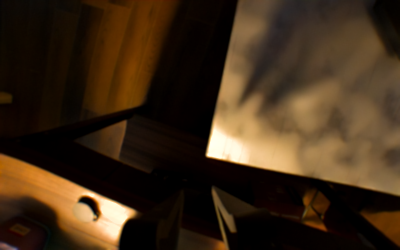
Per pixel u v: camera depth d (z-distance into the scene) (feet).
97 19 3.095
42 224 0.900
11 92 3.547
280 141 0.657
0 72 3.482
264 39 0.597
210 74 3.105
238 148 0.676
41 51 3.311
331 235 1.253
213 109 3.211
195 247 0.839
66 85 3.394
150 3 2.964
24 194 0.886
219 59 3.045
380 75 0.579
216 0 2.863
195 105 3.228
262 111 0.643
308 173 0.670
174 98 3.239
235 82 0.634
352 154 0.640
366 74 0.583
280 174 2.671
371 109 0.603
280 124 0.646
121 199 0.863
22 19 3.225
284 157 0.667
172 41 3.058
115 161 1.310
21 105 3.584
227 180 2.765
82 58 3.259
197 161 2.751
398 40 0.534
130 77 3.242
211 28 2.960
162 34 3.049
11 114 3.649
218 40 2.987
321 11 0.561
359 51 0.572
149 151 2.796
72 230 0.900
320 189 2.296
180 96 3.223
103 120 1.935
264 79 0.622
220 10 2.890
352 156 0.641
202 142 2.688
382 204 3.243
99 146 3.568
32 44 3.302
